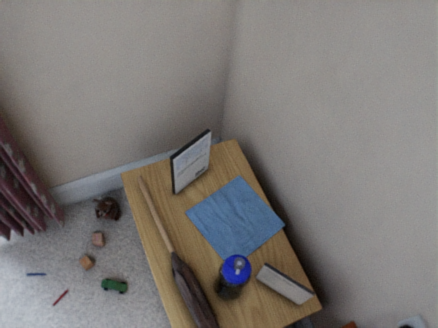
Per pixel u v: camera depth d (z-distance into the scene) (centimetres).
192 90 121.4
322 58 68.8
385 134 58.1
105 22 85.9
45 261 131.7
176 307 88.0
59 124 108.6
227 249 97.2
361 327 82.1
